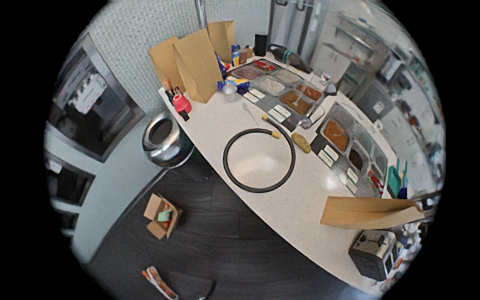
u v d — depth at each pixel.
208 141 0.444
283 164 0.406
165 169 1.247
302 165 0.402
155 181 1.211
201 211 1.103
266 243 0.962
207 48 0.370
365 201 0.176
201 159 0.899
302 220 0.324
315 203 0.344
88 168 0.362
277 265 0.838
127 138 0.628
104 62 0.189
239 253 0.918
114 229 0.822
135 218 0.982
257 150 0.428
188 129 0.469
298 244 0.288
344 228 0.278
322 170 0.392
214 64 0.454
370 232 0.208
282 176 0.388
